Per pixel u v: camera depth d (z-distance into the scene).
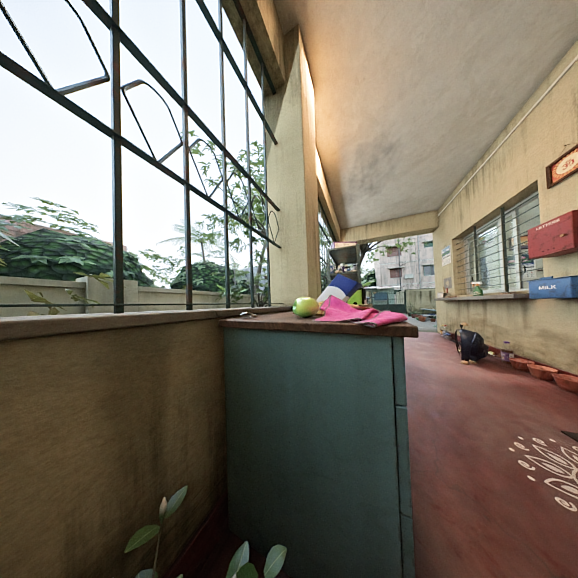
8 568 0.157
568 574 0.310
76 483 0.195
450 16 0.815
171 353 0.297
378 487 0.250
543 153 1.081
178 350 0.309
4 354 0.159
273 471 0.330
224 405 0.404
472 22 0.833
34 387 0.173
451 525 0.381
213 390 0.376
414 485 0.465
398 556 0.239
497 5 0.787
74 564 0.191
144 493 0.254
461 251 2.152
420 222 2.623
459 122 1.300
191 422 0.326
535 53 0.943
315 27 0.839
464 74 1.024
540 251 1.016
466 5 0.785
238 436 0.369
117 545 0.224
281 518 0.322
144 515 0.252
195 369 0.338
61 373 0.189
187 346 0.325
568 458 0.534
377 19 0.819
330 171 1.756
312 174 0.959
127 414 0.239
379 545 0.250
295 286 0.827
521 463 0.521
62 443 0.187
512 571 0.314
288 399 0.316
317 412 0.291
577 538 0.356
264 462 0.339
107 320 0.217
